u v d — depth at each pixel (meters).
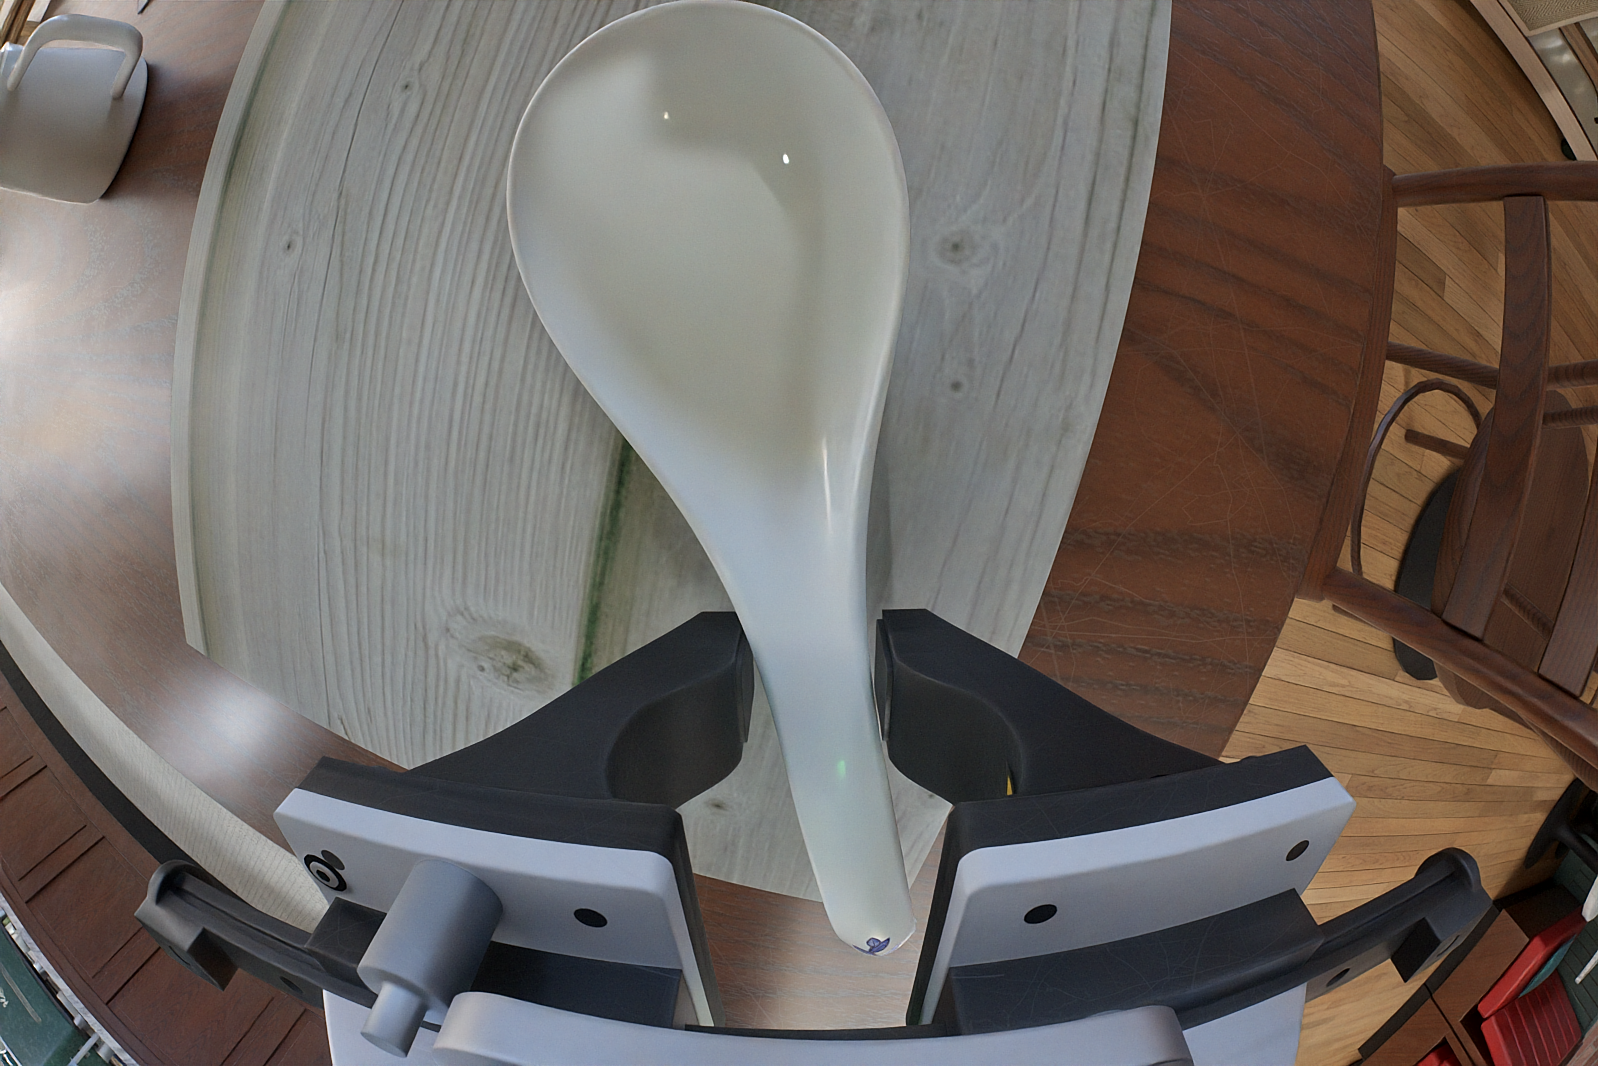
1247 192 0.103
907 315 0.115
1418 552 0.801
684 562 0.129
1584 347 0.630
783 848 0.145
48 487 0.154
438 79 0.108
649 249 0.108
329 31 0.104
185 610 0.150
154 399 0.136
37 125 0.065
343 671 0.146
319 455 0.131
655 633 0.134
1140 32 0.095
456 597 0.136
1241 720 0.925
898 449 0.121
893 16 0.100
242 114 0.111
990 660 0.096
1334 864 0.999
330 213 0.117
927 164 0.108
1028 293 0.112
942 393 0.118
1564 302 0.623
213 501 0.138
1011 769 0.076
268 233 0.119
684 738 0.093
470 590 0.135
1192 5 0.093
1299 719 0.917
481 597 0.136
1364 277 0.103
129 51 0.078
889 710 0.102
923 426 0.119
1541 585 0.379
